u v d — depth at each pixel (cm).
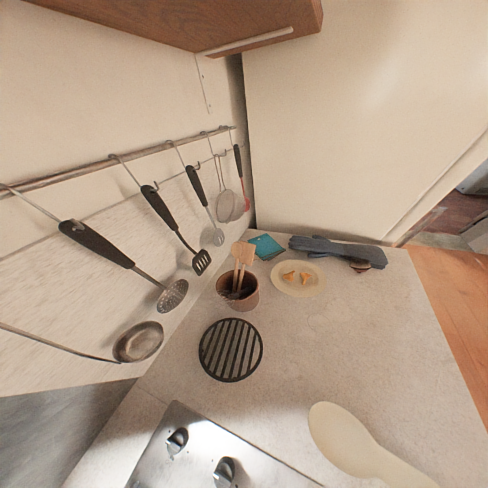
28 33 16.6
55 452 28.6
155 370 44.1
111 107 24.2
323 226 79.0
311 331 47.8
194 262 41.7
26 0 15.7
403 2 29.6
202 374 42.5
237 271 49.9
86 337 27.9
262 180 69.0
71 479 31.7
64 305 23.9
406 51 33.5
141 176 30.9
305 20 26.4
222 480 27.8
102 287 28.2
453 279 135.7
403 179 52.3
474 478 27.7
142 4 18.2
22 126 17.6
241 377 40.0
